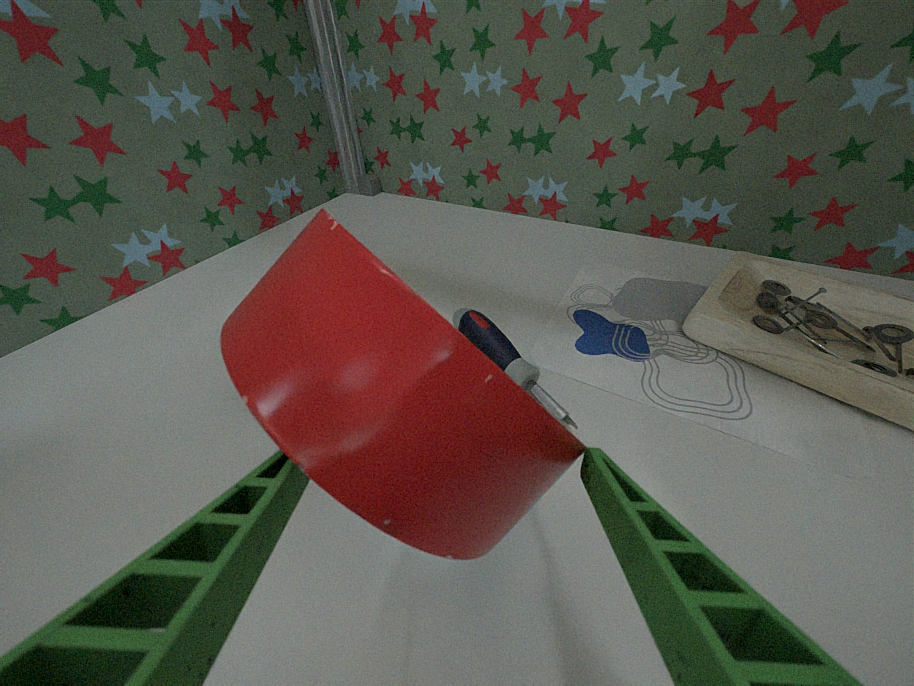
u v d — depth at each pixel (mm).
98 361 417
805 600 229
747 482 288
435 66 617
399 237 647
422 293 507
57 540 268
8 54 368
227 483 299
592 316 455
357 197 809
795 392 354
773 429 323
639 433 325
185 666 55
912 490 280
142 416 354
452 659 212
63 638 52
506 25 538
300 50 639
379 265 82
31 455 324
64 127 417
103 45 425
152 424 347
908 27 380
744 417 334
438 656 213
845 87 424
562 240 621
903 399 306
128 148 473
